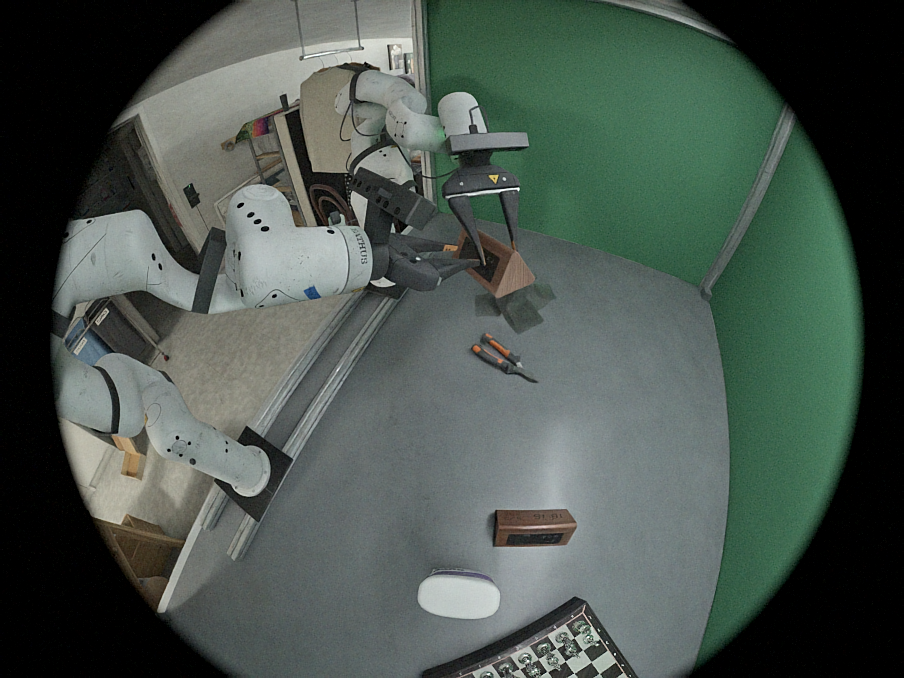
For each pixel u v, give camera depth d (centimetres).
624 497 55.1
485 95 78.5
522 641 34.0
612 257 105.7
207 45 71.5
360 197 68.4
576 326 84.8
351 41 262.0
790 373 41.1
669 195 78.6
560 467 60.8
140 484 119.6
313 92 115.3
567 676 28.1
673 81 49.6
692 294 94.2
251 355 190.7
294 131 138.1
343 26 155.2
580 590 43.7
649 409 67.7
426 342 82.2
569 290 94.0
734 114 45.7
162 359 188.2
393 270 32.6
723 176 62.6
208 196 211.2
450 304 90.6
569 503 55.7
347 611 41.6
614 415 67.5
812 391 32.3
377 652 36.2
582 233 106.2
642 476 57.5
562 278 97.6
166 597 32.6
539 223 111.0
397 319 87.4
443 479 60.2
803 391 35.3
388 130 49.6
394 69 363.7
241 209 22.7
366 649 36.4
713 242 81.1
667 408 67.4
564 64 61.0
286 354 191.0
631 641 33.9
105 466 118.8
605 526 51.7
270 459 57.9
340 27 156.5
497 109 81.4
